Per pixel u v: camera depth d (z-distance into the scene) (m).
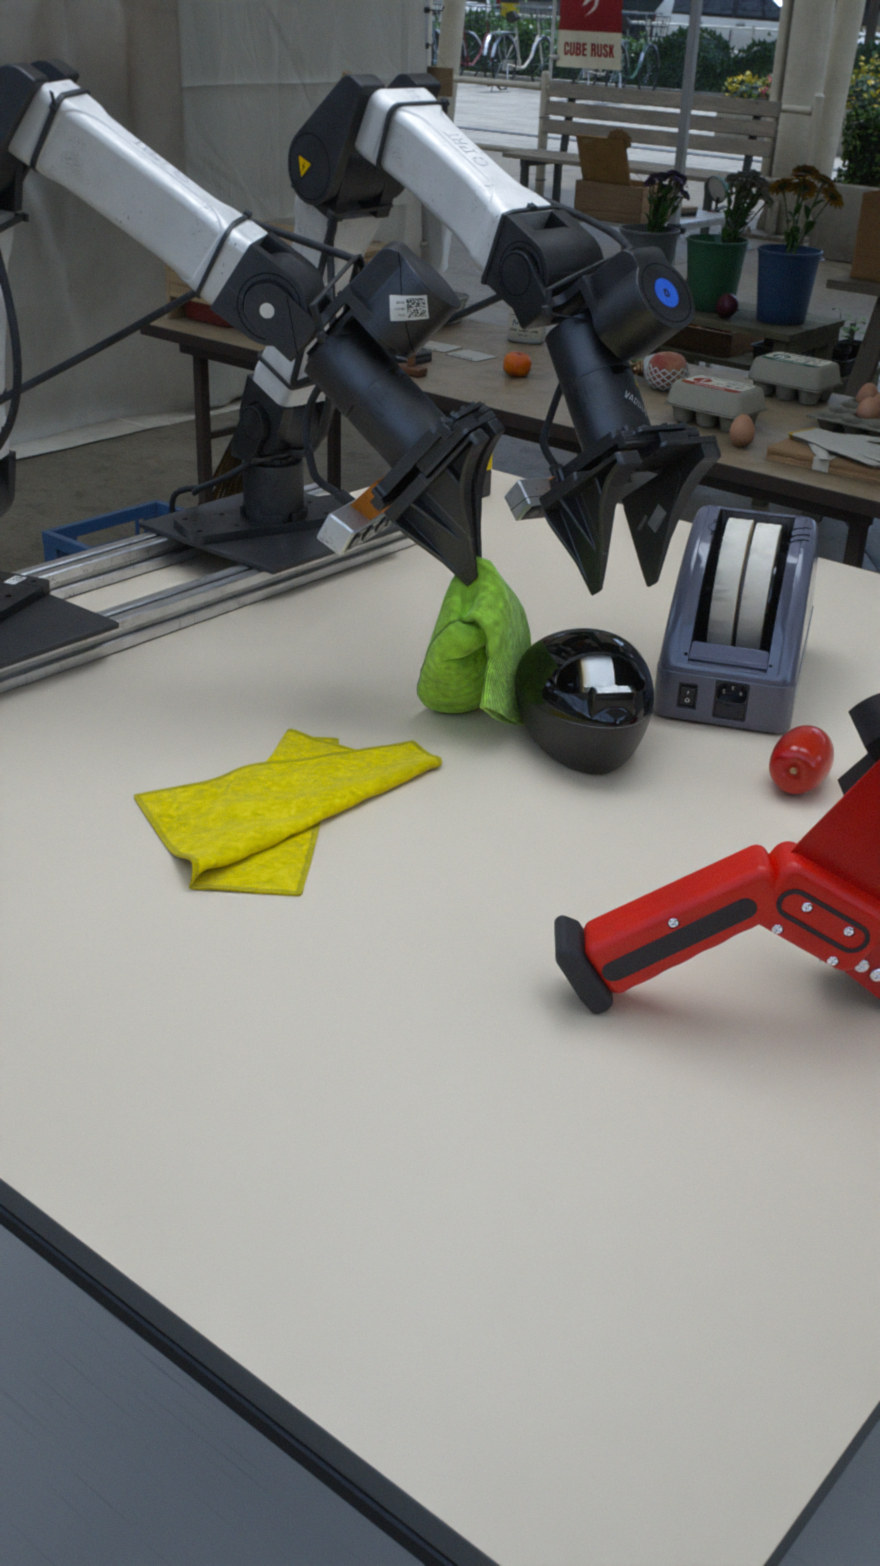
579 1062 0.864
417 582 1.536
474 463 1.138
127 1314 0.749
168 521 1.565
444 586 1.529
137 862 1.039
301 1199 0.760
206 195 1.117
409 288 1.100
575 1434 0.643
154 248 1.115
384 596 1.499
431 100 1.262
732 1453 0.638
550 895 1.021
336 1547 1.271
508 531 1.688
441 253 6.037
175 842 1.060
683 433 1.158
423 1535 0.619
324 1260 0.725
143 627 1.374
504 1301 0.706
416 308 1.105
